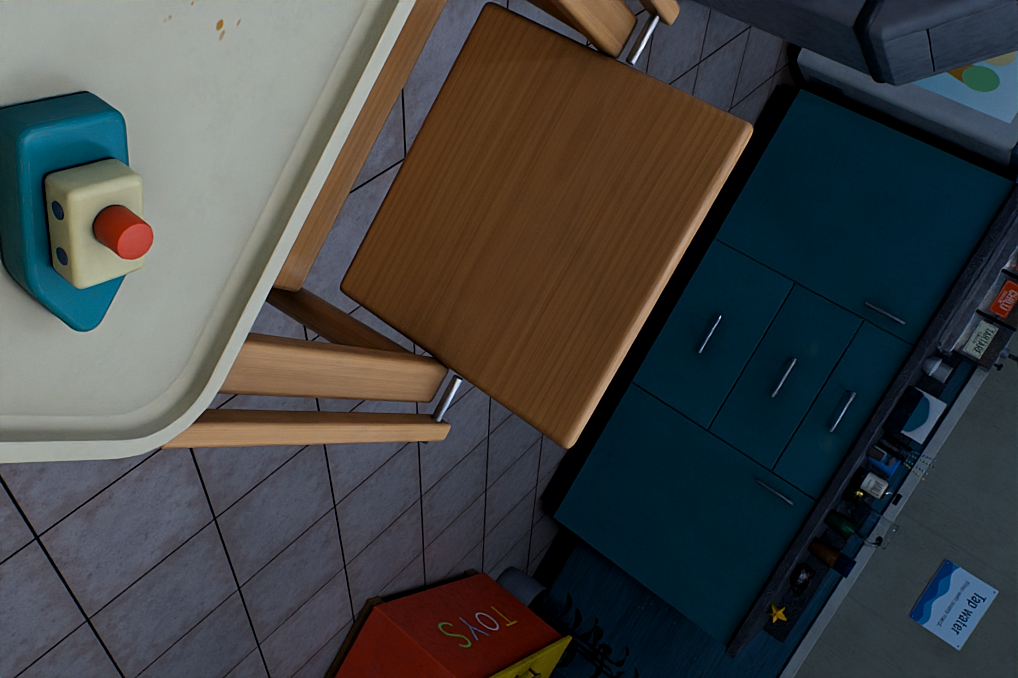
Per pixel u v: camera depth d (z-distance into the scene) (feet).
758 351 10.699
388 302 2.795
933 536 11.311
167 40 1.384
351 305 6.499
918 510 11.407
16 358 1.459
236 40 1.483
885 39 5.689
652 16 2.524
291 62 1.597
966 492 11.199
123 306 1.577
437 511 9.540
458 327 2.684
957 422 11.307
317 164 1.706
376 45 1.671
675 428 11.039
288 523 7.321
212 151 1.559
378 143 5.841
